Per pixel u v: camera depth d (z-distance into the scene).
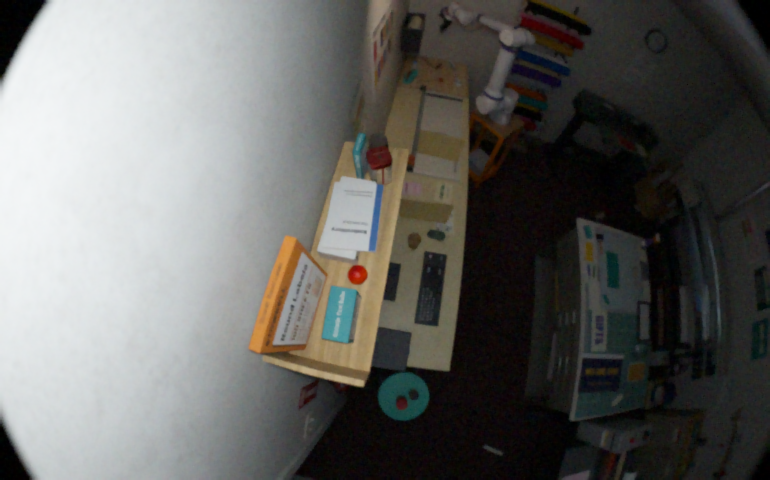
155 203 0.212
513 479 1.783
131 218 0.180
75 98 0.069
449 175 1.723
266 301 0.443
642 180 2.722
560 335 1.707
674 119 1.649
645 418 1.781
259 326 0.428
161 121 0.188
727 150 1.114
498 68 1.430
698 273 1.504
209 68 0.228
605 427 1.085
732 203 1.166
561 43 1.578
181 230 0.264
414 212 1.546
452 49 2.102
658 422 1.536
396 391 1.544
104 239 0.146
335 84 0.689
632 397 1.229
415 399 1.427
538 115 2.337
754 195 0.727
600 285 1.512
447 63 2.206
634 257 1.588
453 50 2.111
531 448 1.892
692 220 1.714
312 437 1.035
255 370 0.505
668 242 2.229
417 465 1.875
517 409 2.039
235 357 0.422
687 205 1.725
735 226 1.133
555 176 2.871
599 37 1.378
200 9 0.160
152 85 0.155
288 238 0.482
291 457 0.756
